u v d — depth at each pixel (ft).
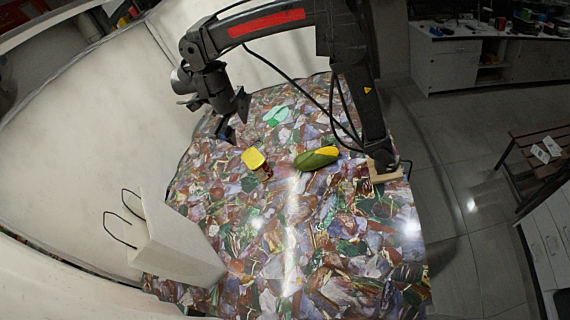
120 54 2.007
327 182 1.887
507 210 2.784
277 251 1.625
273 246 1.668
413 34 5.196
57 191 1.154
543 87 3.604
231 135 1.340
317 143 2.249
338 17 0.715
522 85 4.215
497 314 1.733
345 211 1.639
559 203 1.243
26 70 2.921
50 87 1.082
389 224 1.419
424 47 4.805
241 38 0.888
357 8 5.373
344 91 2.692
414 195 4.199
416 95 6.144
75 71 1.385
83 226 1.362
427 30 4.491
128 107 2.225
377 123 1.232
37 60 3.292
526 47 3.005
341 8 0.679
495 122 4.139
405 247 1.255
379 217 1.488
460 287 2.510
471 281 2.454
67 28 4.281
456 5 3.900
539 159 1.884
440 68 4.830
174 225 1.509
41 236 0.884
